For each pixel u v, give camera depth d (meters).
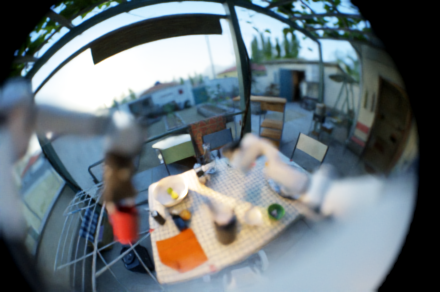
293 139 2.407
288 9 0.525
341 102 2.640
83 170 1.464
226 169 0.954
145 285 0.743
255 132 2.974
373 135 1.026
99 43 0.518
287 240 0.924
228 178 0.872
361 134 1.128
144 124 0.267
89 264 0.728
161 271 0.417
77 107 0.129
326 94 3.249
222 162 1.035
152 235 0.594
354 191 0.102
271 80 6.192
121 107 4.217
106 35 0.492
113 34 0.531
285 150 2.147
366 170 0.977
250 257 0.778
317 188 0.209
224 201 0.721
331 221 0.155
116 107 3.367
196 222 0.637
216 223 0.378
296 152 2.023
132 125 0.203
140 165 2.704
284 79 4.752
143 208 1.660
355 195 0.096
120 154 0.230
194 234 0.575
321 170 0.220
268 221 0.546
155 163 2.639
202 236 0.562
